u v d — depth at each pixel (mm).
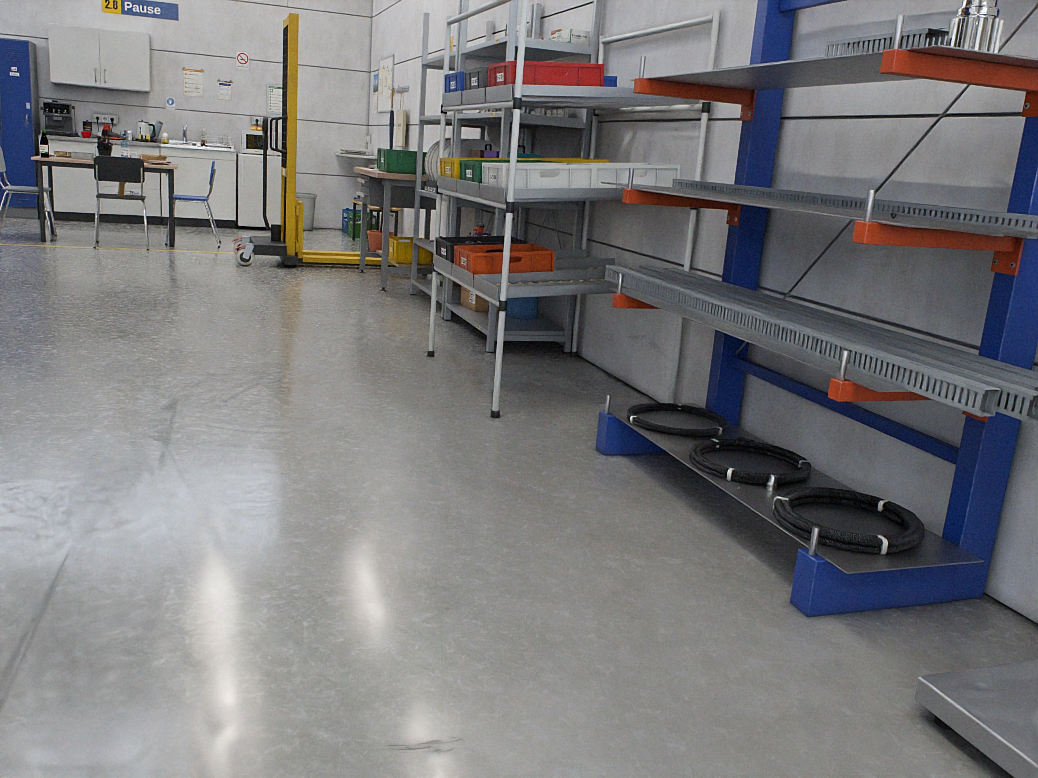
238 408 3815
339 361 4763
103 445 3253
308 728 1783
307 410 3863
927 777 1783
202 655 2003
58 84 10440
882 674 2144
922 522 2828
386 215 7000
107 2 10387
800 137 3378
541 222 5894
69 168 10152
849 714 1973
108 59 10253
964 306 2666
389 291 7154
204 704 1833
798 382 3278
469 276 4261
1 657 1937
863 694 2054
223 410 3771
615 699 1960
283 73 8046
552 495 3113
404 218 9706
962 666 2208
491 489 3124
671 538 2832
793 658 2184
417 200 6902
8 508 2672
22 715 1755
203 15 10726
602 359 5033
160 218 10637
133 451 3217
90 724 1745
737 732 1878
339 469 3200
